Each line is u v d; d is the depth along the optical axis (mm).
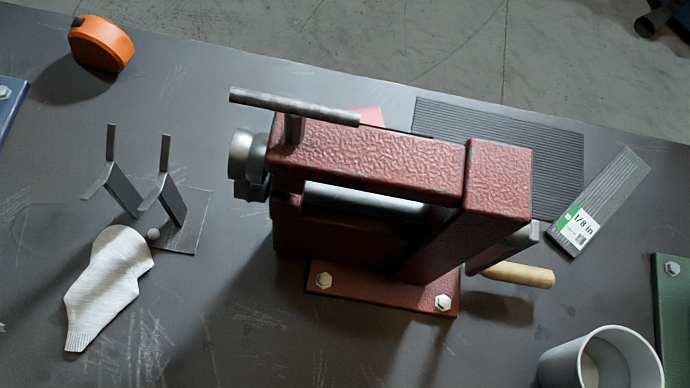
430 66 1785
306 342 556
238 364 539
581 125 707
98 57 610
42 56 637
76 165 593
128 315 543
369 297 571
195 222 584
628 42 1947
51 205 573
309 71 681
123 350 530
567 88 1829
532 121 699
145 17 1704
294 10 1794
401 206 433
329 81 680
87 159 598
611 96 1842
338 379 547
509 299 604
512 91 1792
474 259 562
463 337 581
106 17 1684
